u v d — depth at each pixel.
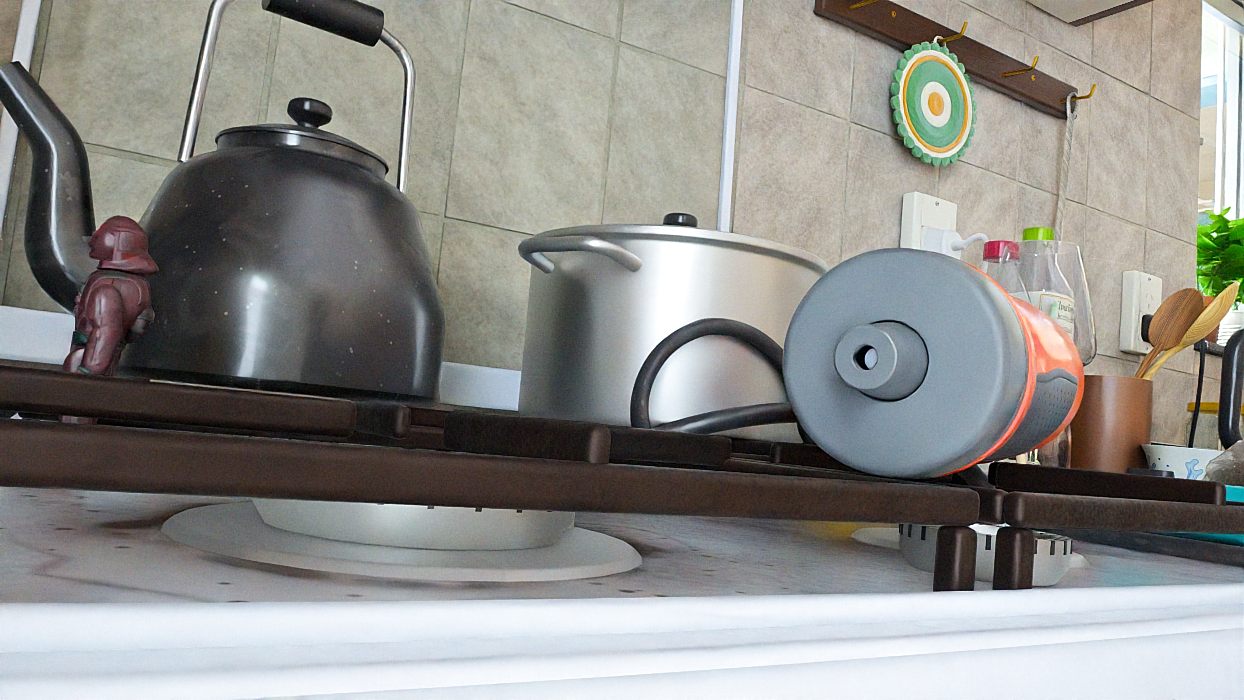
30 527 0.224
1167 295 1.354
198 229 0.420
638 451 0.312
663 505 0.190
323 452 0.155
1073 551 0.436
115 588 0.168
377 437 0.390
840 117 1.013
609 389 0.531
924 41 1.055
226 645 0.137
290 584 0.189
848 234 1.013
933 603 0.219
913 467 0.274
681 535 0.352
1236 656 0.256
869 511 0.221
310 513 0.231
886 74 1.052
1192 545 0.439
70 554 0.196
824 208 0.996
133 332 0.317
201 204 0.427
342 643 0.147
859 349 0.288
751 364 0.537
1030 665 0.208
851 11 0.995
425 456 0.165
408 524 0.229
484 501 0.170
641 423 0.459
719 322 0.511
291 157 0.446
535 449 0.204
